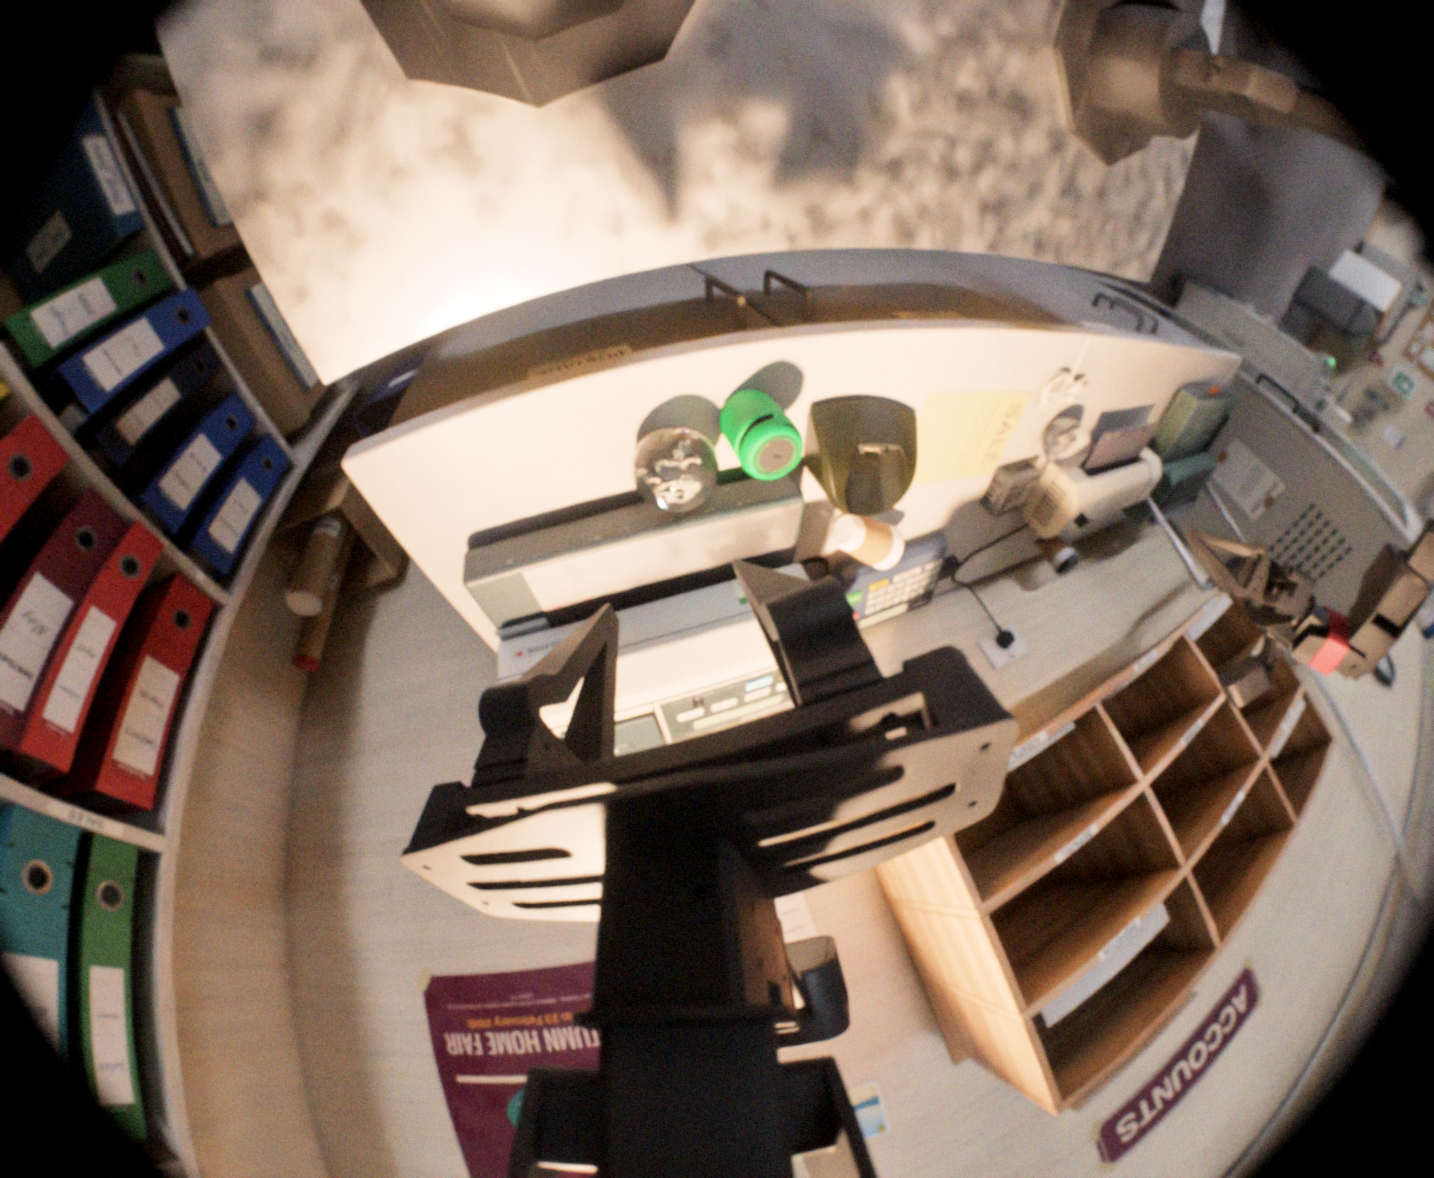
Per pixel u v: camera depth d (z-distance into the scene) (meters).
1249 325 0.908
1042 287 0.643
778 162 0.220
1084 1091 0.169
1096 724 0.427
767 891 0.092
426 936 0.532
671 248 0.258
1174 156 0.191
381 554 0.898
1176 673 0.484
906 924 0.495
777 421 0.326
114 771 0.187
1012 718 0.066
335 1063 0.348
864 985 0.481
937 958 0.408
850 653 0.094
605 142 0.186
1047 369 0.436
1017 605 0.868
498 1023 0.450
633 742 0.496
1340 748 0.442
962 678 0.078
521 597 0.410
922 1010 0.442
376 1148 0.257
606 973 0.057
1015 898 0.516
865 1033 0.433
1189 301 1.161
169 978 0.137
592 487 0.403
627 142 0.190
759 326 0.419
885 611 0.719
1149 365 0.472
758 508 0.419
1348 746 0.432
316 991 0.429
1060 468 0.580
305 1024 0.380
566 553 0.388
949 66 0.160
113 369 0.198
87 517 0.196
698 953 0.057
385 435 0.299
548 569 0.392
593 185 0.208
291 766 0.705
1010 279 0.651
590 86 0.153
